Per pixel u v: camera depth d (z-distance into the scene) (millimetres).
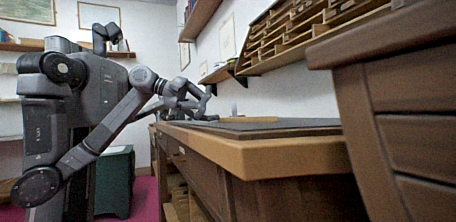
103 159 1569
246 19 1150
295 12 715
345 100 191
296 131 277
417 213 159
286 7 821
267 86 975
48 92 518
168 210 1268
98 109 671
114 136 578
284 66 869
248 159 212
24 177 490
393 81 161
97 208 1519
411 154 156
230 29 1328
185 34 1964
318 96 726
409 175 171
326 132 288
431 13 140
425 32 142
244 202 260
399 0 428
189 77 2410
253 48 1005
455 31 135
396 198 169
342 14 549
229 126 363
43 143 511
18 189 486
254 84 1077
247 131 280
